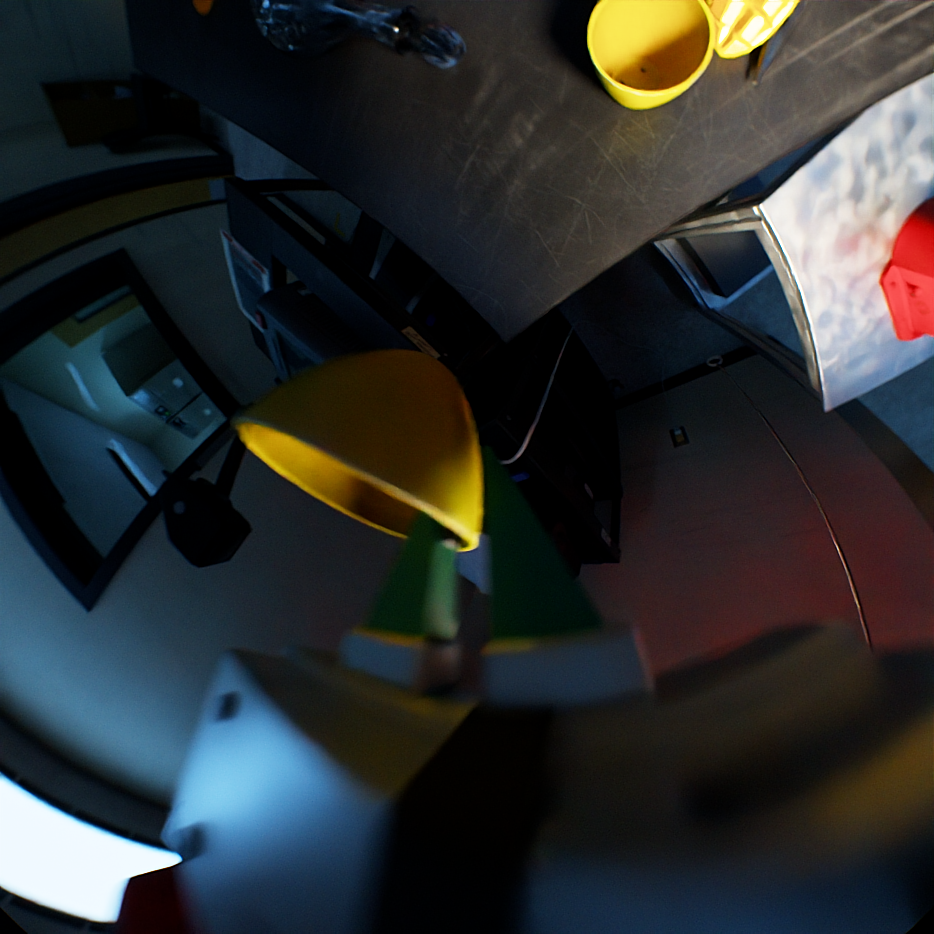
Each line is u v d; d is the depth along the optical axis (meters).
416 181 0.183
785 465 0.267
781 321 0.343
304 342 0.316
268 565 0.500
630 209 0.129
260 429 0.058
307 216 0.870
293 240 0.217
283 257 0.249
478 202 0.190
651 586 0.438
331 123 0.111
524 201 0.172
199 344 0.463
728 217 0.114
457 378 0.346
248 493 0.524
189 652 0.222
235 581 0.411
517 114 0.090
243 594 0.413
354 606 0.628
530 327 0.889
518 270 0.246
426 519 0.060
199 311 0.460
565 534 0.387
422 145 0.140
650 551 0.512
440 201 0.201
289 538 0.574
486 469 0.064
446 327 0.763
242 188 0.148
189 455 0.403
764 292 0.337
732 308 0.470
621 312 0.788
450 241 0.245
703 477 0.494
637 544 0.563
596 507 0.803
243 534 0.290
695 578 0.353
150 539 0.260
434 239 0.250
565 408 0.506
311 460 0.096
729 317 0.382
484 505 0.056
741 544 0.296
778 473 0.279
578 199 0.147
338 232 0.966
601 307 0.821
